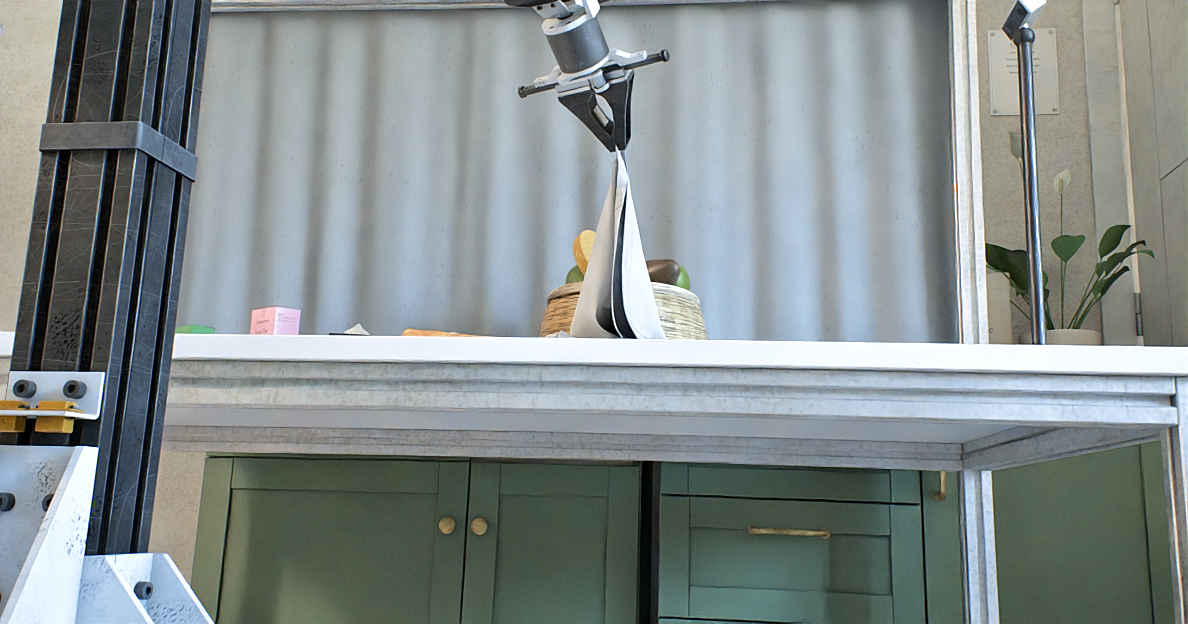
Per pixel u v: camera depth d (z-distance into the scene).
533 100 1.979
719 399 0.955
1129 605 1.816
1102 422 0.916
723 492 1.927
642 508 2.058
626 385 0.977
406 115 1.996
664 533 1.925
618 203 1.124
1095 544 1.842
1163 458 0.940
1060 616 1.825
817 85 1.929
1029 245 1.360
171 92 0.651
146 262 0.624
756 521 1.910
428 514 2.052
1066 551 1.845
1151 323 2.241
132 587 0.601
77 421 0.594
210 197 2.004
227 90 2.053
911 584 1.857
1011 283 2.245
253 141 2.040
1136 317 2.296
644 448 1.761
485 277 1.903
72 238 0.609
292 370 1.006
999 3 2.501
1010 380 0.931
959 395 0.942
